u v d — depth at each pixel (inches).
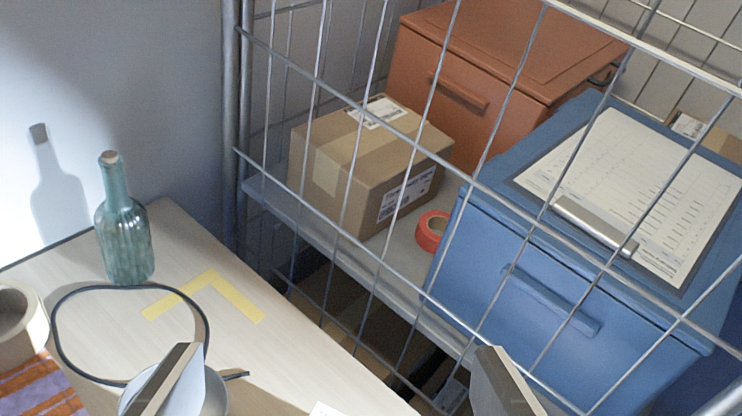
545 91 32.79
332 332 45.09
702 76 14.96
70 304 26.41
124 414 4.95
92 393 23.63
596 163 27.86
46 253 28.17
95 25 23.92
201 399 6.64
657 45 46.05
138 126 28.85
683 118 41.64
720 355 79.44
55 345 24.63
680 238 24.80
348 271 31.08
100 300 26.90
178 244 30.38
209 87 31.18
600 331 23.22
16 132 23.89
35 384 23.24
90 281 27.54
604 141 29.64
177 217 31.77
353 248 31.87
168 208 32.12
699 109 46.28
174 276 28.81
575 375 25.28
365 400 26.08
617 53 39.47
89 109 26.03
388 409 26.00
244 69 28.93
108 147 28.12
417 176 32.42
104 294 27.18
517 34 37.85
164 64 27.89
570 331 24.25
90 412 23.06
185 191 34.61
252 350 26.70
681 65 15.16
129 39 25.57
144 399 5.22
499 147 35.88
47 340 24.89
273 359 26.59
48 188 26.74
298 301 46.61
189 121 31.47
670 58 15.27
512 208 21.07
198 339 26.51
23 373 23.46
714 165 30.30
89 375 23.94
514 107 33.85
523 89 32.91
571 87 34.02
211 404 21.02
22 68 22.55
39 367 23.78
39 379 23.42
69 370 24.13
